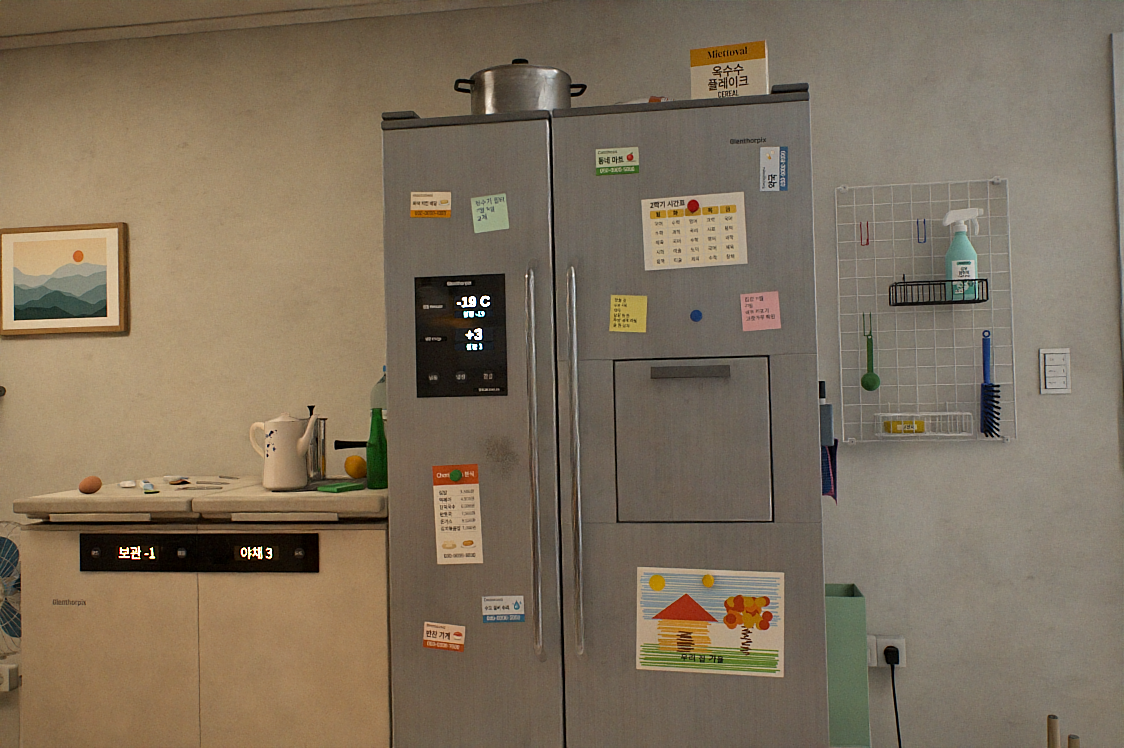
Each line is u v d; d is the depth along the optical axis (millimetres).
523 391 2000
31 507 2246
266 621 2182
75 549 2259
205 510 2179
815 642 1899
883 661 2556
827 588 2179
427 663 2020
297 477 2306
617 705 1957
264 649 2181
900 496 2598
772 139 1933
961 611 2568
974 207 2585
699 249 1950
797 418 1914
